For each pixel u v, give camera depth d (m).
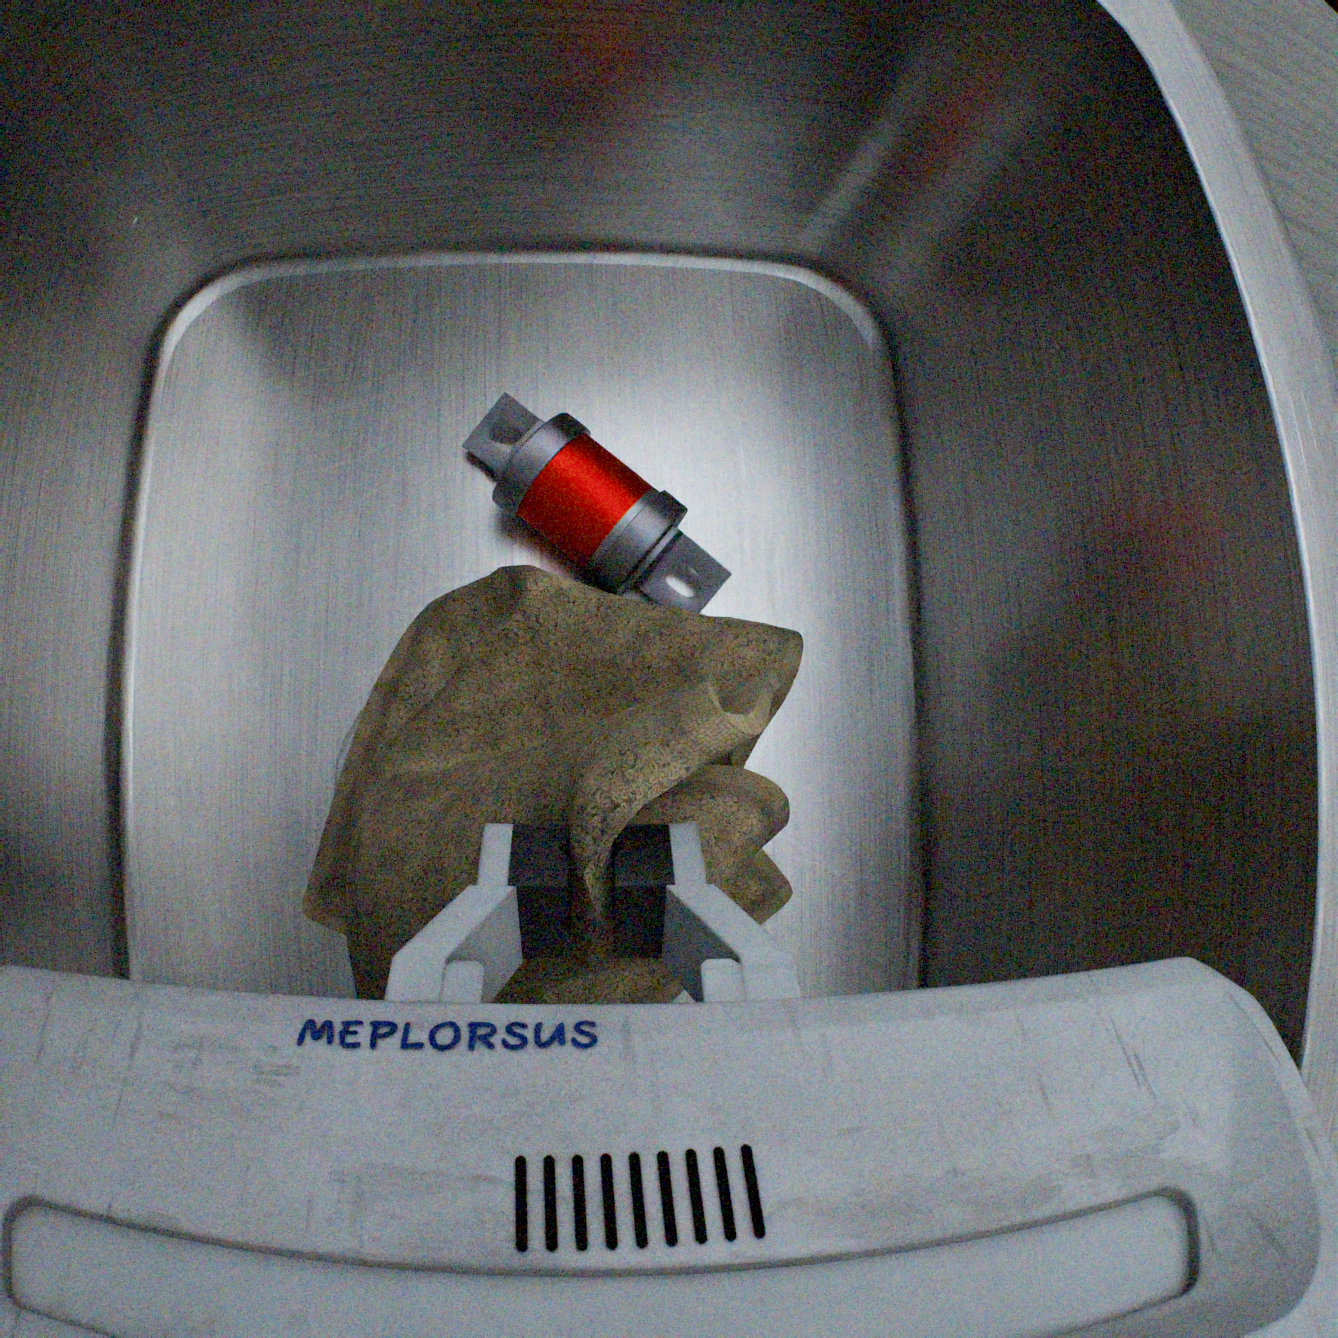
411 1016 0.110
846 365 0.336
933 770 0.317
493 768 0.207
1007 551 0.262
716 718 0.138
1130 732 0.206
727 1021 0.111
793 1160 0.094
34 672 0.239
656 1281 0.084
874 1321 0.079
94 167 0.212
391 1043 0.106
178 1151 0.090
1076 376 0.216
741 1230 0.087
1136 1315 0.072
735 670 0.301
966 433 0.281
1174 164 0.155
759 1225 0.087
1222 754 0.171
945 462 0.298
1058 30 0.169
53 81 0.168
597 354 0.325
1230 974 0.164
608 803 0.144
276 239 0.297
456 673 0.294
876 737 0.328
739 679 0.302
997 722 0.273
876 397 0.336
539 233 0.314
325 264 0.316
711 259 0.331
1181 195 0.156
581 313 0.326
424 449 0.317
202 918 0.300
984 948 0.277
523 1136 0.096
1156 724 0.195
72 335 0.240
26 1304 0.070
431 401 0.318
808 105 0.237
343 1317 0.078
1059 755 0.238
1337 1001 0.138
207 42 0.184
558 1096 0.101
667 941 0.150
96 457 0.271
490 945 0.140
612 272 0.328
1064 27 0.167
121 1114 0.093
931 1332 0.077
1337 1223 0.069
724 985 0.125
